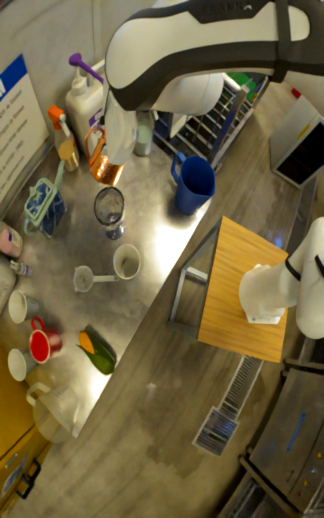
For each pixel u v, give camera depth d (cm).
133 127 29.1
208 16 10.6
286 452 99.3
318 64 9.2
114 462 109.1
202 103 23.5
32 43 23.9
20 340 45.8
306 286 38.5
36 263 52.9
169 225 69.5
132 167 69.7
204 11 10.5
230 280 70.6
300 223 206.4
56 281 54.4
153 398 130.6
